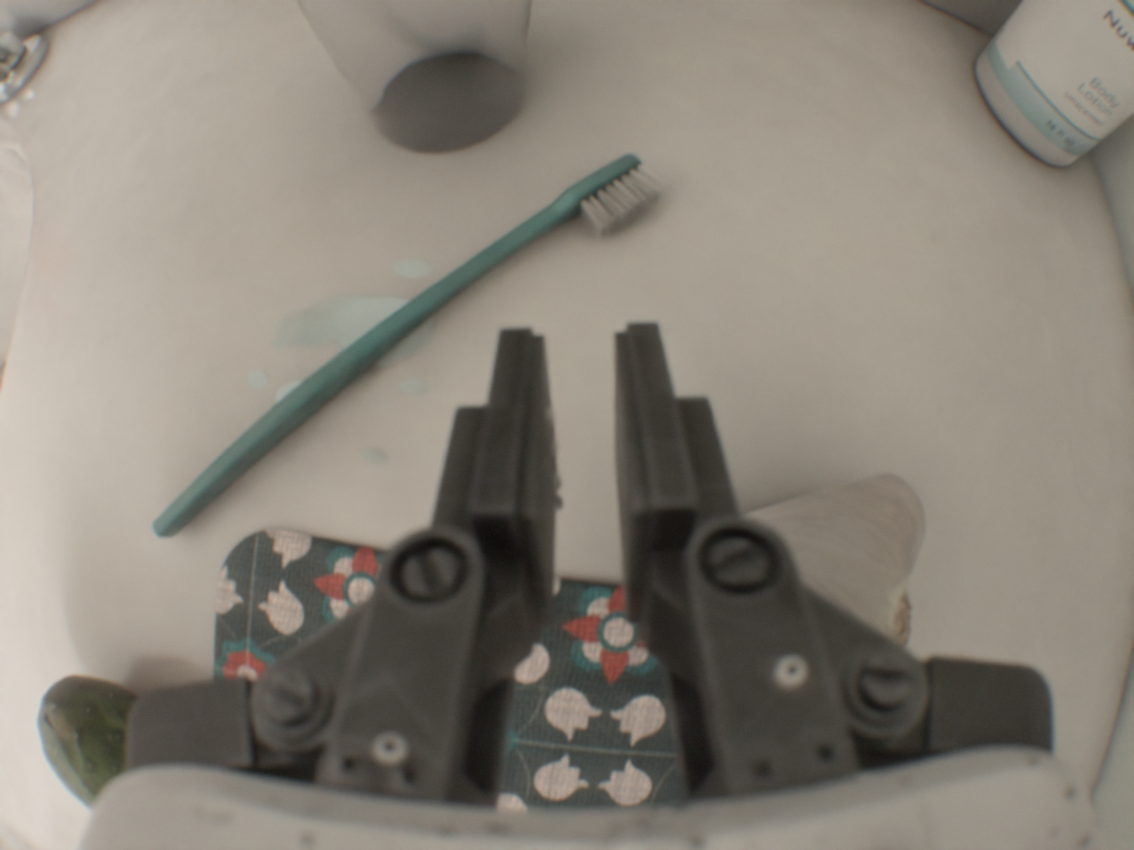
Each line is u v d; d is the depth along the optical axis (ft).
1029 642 0.484
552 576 0.286
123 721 0.378
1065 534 0.503
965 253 0.560
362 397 0.533
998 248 0.562
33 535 0.508
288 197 0.570
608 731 0.477
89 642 0.489
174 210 0.573
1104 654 0.473
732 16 0.616
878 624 0.337
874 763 0.164
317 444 0.526
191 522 0.514
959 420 0.527
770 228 0.560
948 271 0.555
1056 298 0.553
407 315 0.506
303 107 0.592
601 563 0.508
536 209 0.563
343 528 0.514
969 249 0.561
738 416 0.529
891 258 0.556
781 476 0.520
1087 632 0.481
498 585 0.211
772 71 0.598
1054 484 0.514
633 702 0.482
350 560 0.503
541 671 0.487
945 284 0.552
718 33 0.609
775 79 0.596
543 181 0.568
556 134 0.579
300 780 0.179
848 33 0.617
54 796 0.446
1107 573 0.492
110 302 0.555
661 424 0.233
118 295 0.556
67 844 0.431
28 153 0.616
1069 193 0.584
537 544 0.224
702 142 0.577
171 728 0.167
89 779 0.316
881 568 0.345
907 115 0.593
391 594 0.189
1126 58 0.304
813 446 0.524
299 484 0.520
